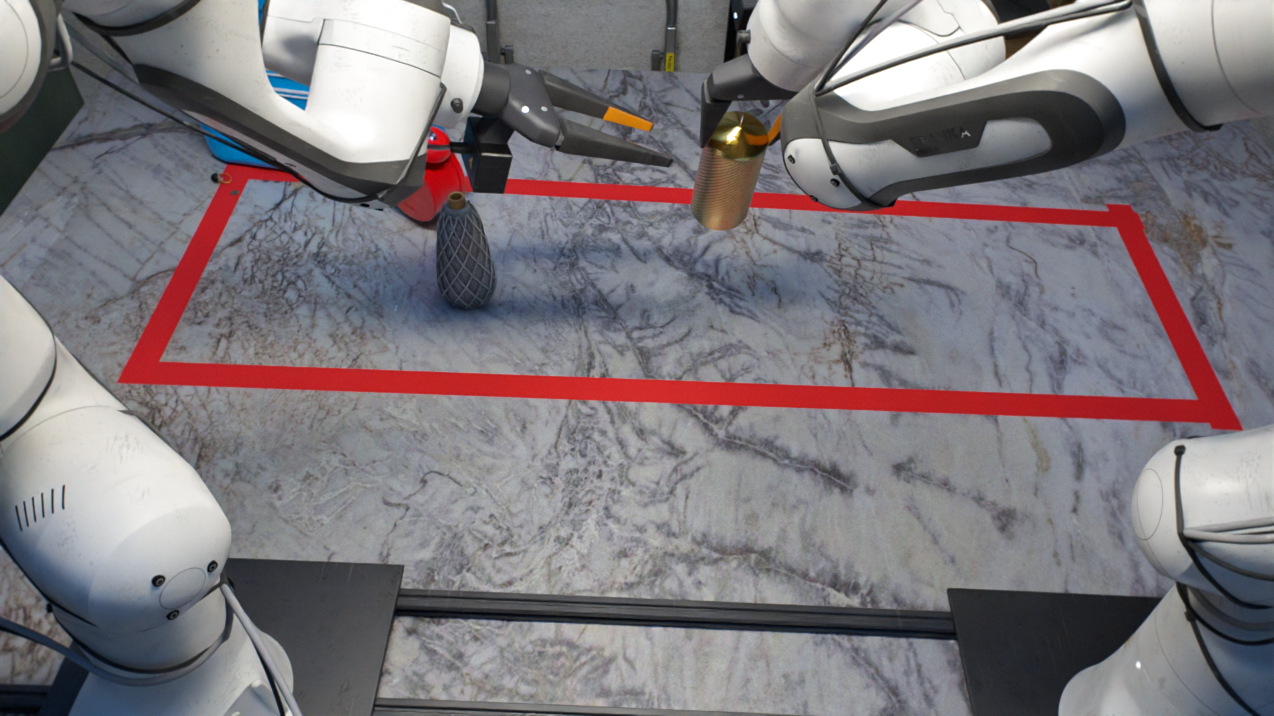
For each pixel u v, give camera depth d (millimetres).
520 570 1036
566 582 1028
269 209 1428
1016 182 1527
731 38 2133
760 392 1216
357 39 743
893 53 676
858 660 979
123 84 1636
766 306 1321
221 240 1379
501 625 993
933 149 611
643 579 1033
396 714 907
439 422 1168
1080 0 541
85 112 1578
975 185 1519
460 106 873
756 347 1269
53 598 610
